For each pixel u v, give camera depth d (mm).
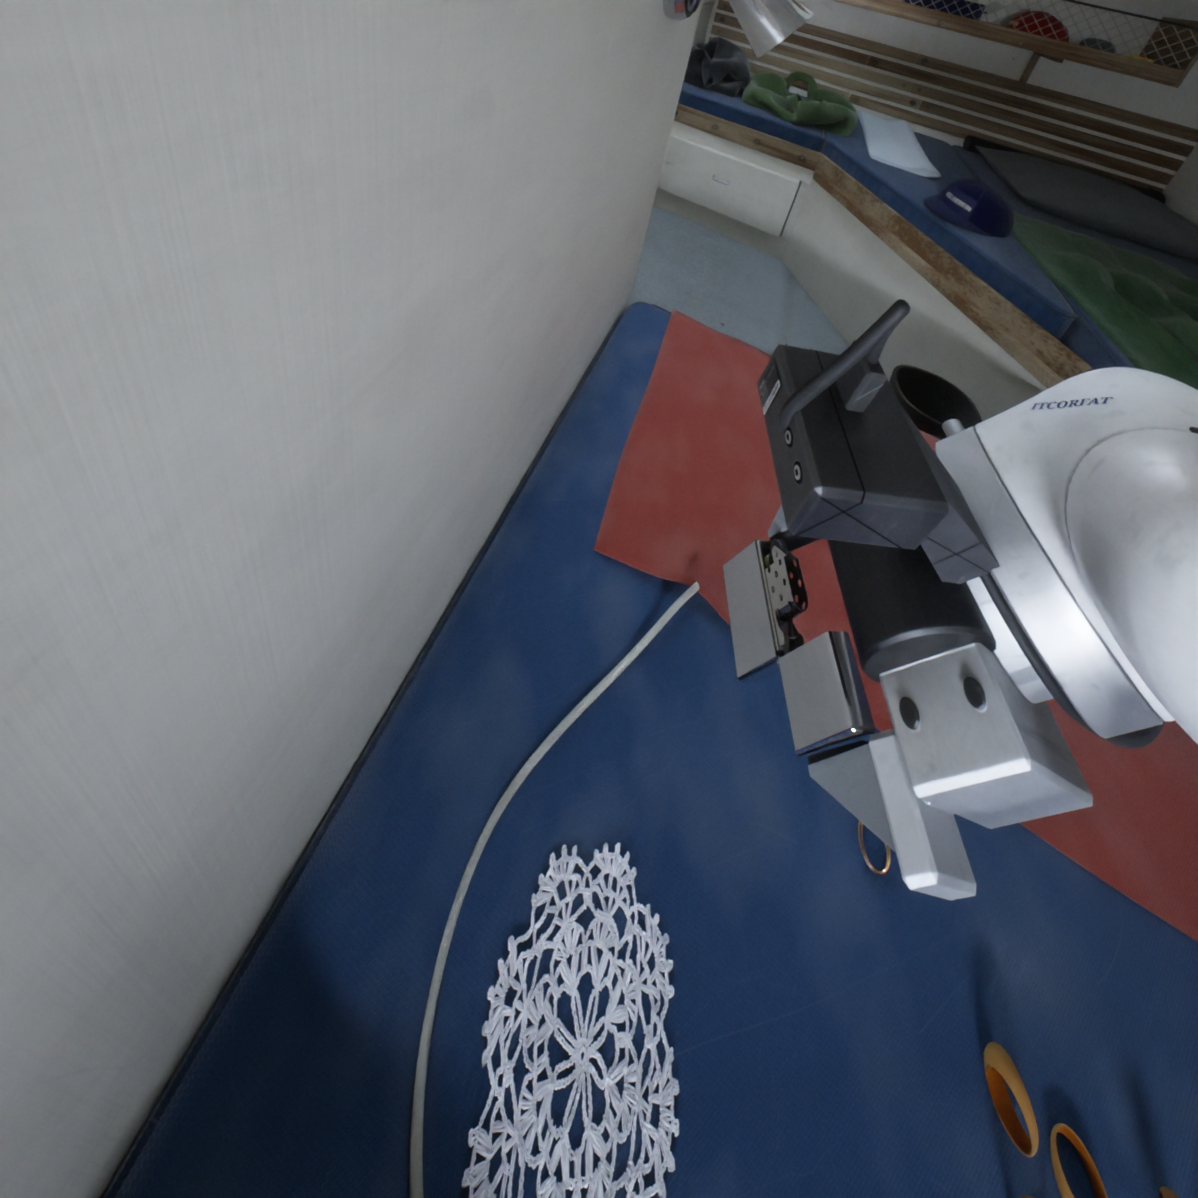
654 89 439
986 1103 222
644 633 345
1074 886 284
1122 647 115
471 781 272
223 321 116
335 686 226
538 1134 197
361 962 221
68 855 122
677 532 407
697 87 1676
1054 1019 245
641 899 250
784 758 305
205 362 115
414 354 200
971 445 177
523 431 387
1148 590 107
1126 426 141
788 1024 229
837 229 1389
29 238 80
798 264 1542
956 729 132
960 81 1680
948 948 256
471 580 354
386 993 216
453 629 326
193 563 130
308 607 186
